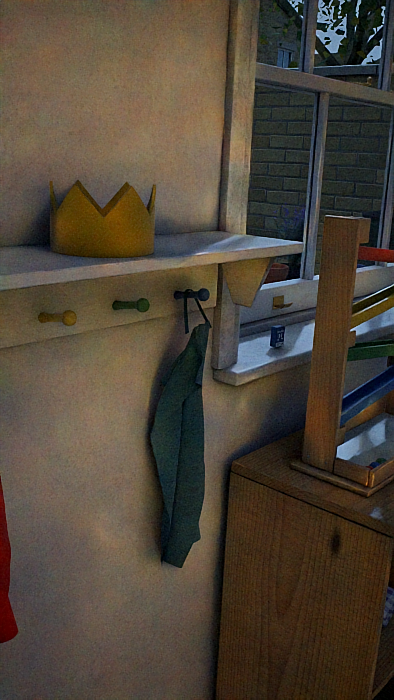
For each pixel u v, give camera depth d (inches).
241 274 47.83
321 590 51.68
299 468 53.95
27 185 37.31
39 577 44.07
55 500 43.72
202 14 44.25
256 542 55.24
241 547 56.44
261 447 60.53
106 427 45.75
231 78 46.83
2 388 38.91
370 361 73.00
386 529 47.03
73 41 37.49
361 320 52.38
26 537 42.55
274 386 60.01
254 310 64.20
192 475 49.22
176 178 45.69
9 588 42.38
